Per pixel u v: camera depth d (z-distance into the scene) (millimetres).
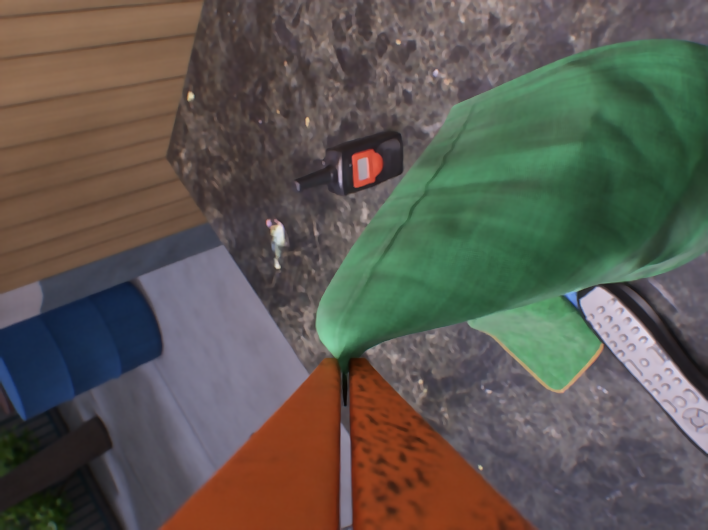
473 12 615
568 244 165
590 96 205
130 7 1051
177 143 1196
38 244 1512
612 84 208
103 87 1178
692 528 640
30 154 1217
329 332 139
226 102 1013
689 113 202
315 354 1091
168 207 1744
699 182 198
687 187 193
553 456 751
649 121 195
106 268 1841
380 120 765
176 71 1264
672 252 211
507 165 179
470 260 152
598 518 732
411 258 149
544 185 170
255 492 83
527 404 752
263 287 1145
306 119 873
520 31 585
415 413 111
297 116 886
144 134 1383
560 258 164
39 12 954
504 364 756
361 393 121
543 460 766
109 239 1700
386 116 755
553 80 224
